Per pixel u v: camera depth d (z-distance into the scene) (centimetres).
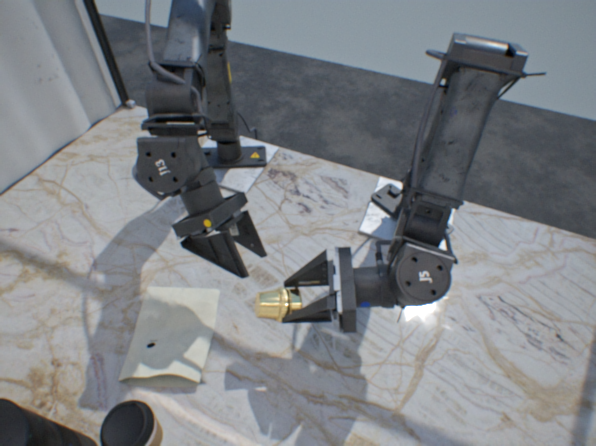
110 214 80.1
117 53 307.5
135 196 84.0
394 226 79.2
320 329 64.1
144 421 44.2
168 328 63.1
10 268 70.2
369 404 56.3
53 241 74.8
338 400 56.5
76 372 57.9
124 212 80.6
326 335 63.4
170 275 70.4
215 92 72.9
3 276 69.0
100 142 96.6
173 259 72.8
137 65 294.5
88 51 92.2
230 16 62.3
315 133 240.6
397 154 228.8
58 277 69.3
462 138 44.7
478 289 70.5
